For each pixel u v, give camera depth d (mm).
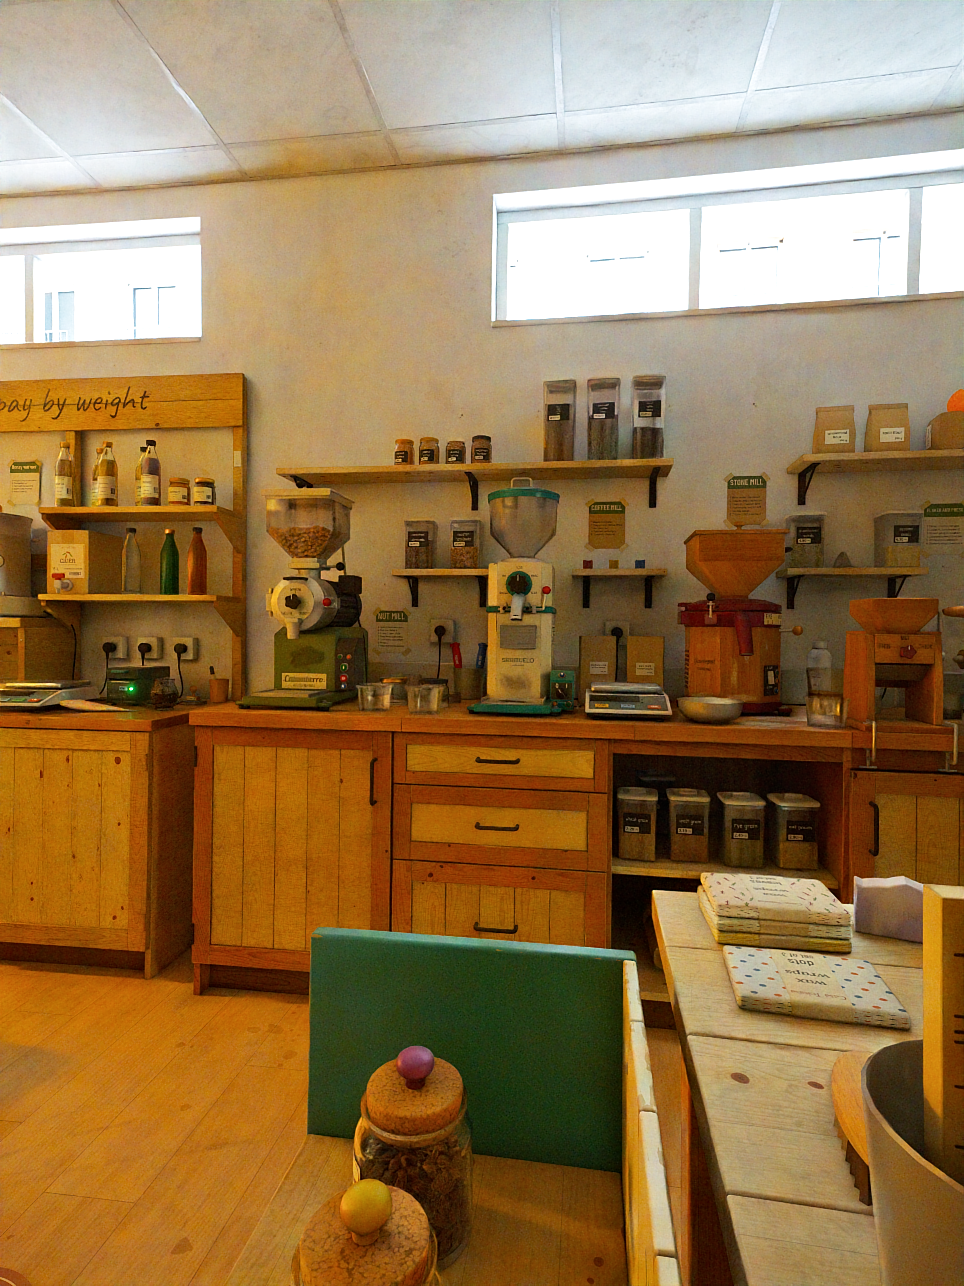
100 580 2673
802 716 2094
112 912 2191
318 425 2714
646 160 2524
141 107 2386
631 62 2168
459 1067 637
